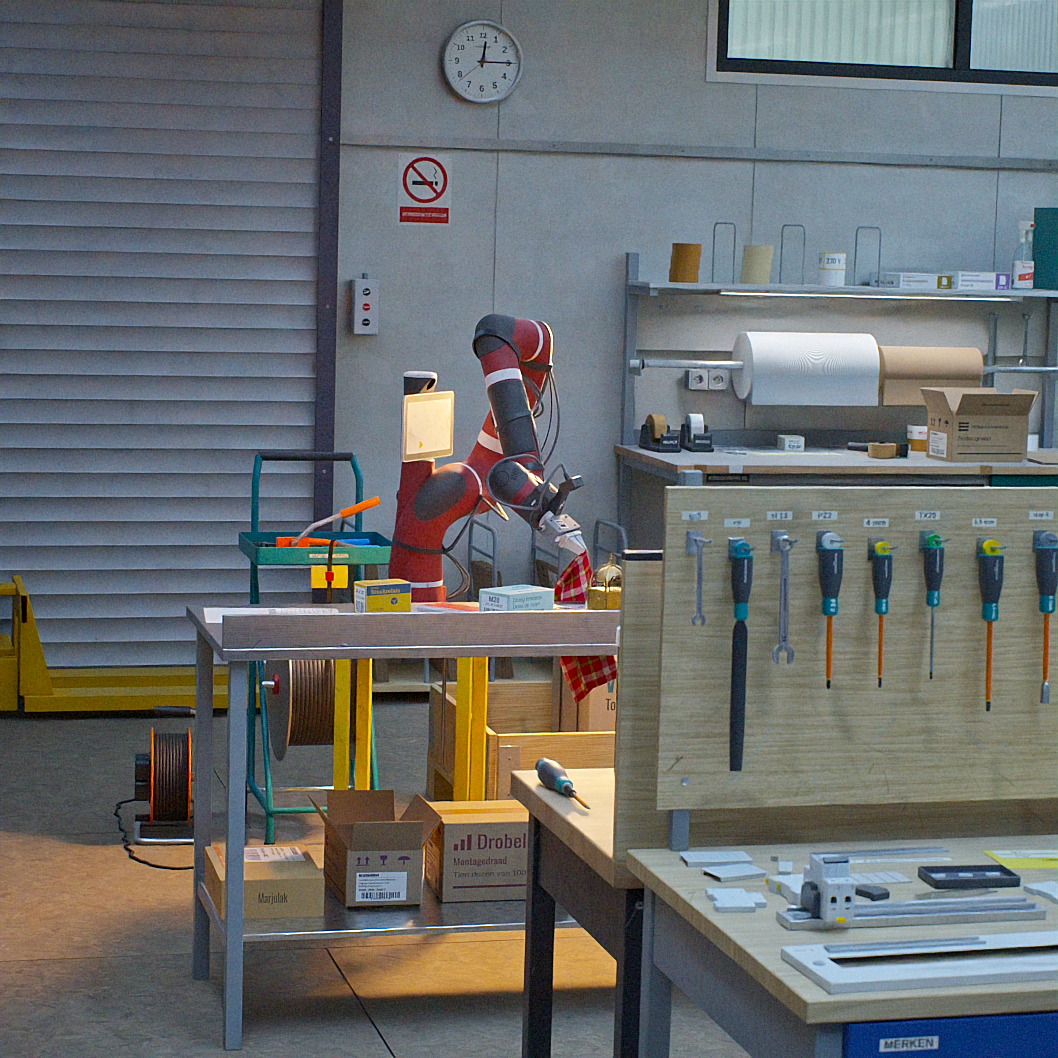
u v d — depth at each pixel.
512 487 6.077
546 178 9.596
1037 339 10.122
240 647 5.250
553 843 4.031
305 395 9.420
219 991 5.781
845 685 3.550
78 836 7.172
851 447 9.629
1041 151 10.072
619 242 9.695
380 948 6.159
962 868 3.438
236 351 9.334
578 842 3.769
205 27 9.172
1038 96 10.042
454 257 9.546
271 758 8.275
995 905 3.218
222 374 9.336
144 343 9.253
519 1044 5.469
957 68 9.967
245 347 9.345
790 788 3.548
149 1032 5.477
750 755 3.528
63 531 9.262
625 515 9.763
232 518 9.408
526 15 9.504
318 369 9.395
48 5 9.029
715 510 3.473
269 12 9.222
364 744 6.682
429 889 5.762
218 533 9.402
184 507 9.360
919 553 3.554
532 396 6.480
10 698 8.773
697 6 9.660
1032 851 3.577
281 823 7.395
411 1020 5.612
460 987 5.864
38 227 9.112
